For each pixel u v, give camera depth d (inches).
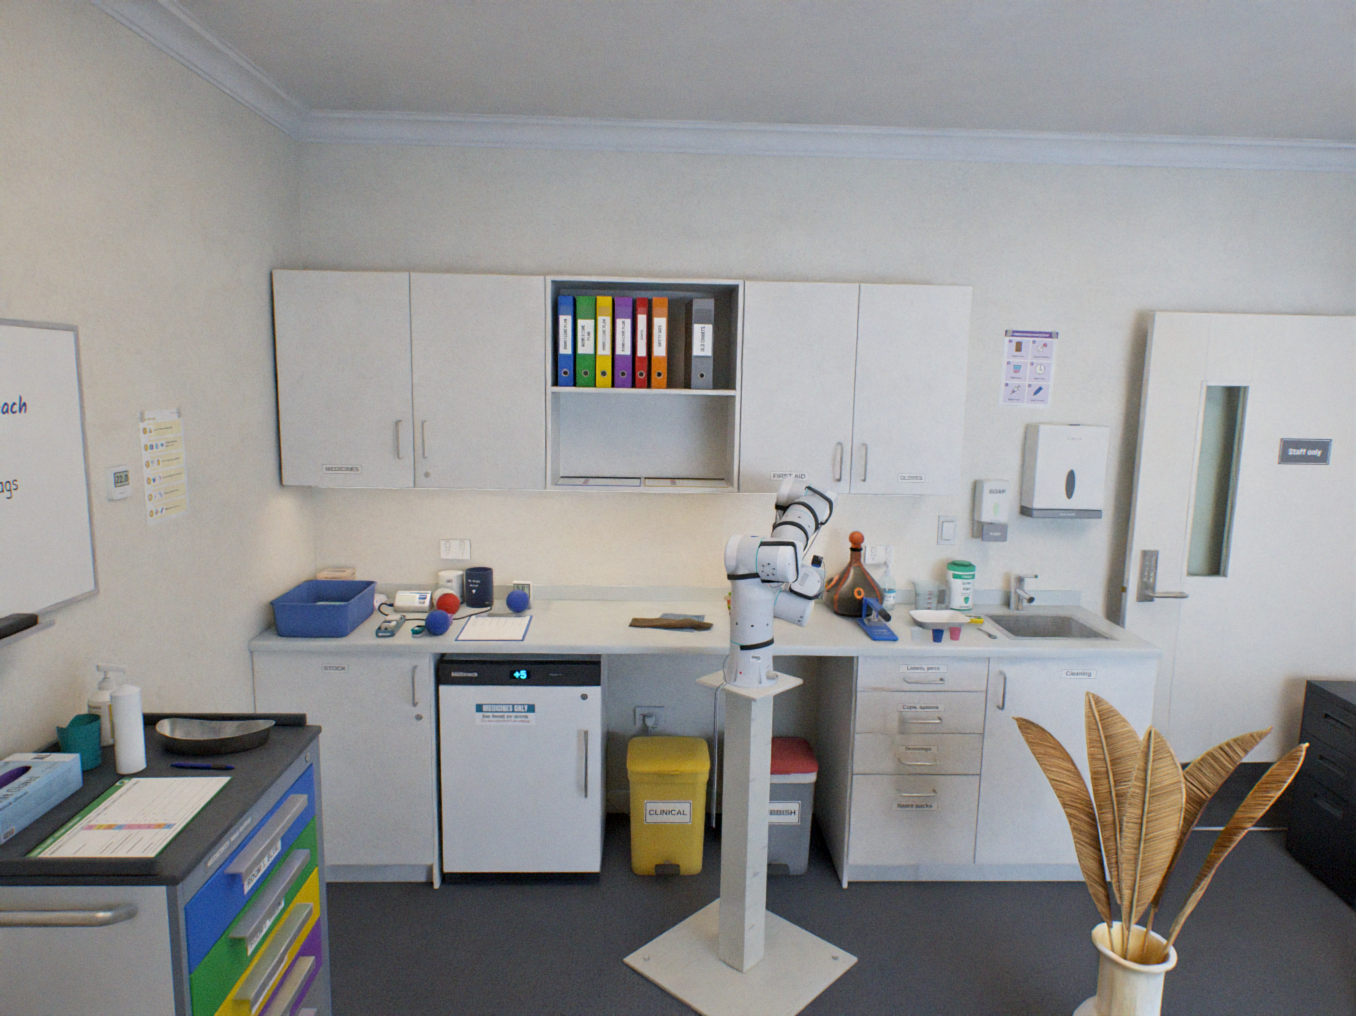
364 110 122.67
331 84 111.89
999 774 120.03
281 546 122.94
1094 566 139.86
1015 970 105.99
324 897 82.15
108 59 82.52
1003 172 130.32
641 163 128.41
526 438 121.22
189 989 57.91
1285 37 91.17
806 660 140.59
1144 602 133.95
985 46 95.16
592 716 117.12
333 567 135.78
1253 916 117.82
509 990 100.83
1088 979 104.63
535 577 137.08
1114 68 100.96
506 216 128.88
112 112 83.25
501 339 119.11
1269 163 130.89
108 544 83.57
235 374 108.62
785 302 119.65
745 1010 97.62
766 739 101.60
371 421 120.17
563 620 125.60
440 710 116.29
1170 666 135.67
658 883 122.82
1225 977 105.46
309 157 126.75
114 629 84.69
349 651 113.60
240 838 64.91
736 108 118.51
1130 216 131.90
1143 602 133.95
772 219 130.22
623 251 130.18
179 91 94.92
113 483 83.31
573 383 121.96
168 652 94.30
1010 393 135.24
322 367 118.87
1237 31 89.89
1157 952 83.73
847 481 123.63
